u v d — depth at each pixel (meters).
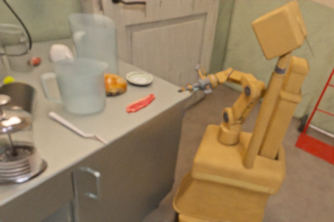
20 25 1.097
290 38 0.757
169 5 1.661
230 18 2.637
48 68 1.042
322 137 2.735
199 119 2.385
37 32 1.153
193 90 1.105
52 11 1.167
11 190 0.656
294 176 2.134
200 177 1.173
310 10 2.354
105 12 1.297
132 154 1.011
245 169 1.156
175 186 1.747
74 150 0.776
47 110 0.873
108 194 0.997
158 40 1.708
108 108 0.949
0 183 0.659
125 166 1.007
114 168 0.954
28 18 1.109
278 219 1.764
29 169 0.674
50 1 1.147
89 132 0.841
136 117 0.949
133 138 0.970
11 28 1.078
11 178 0.663
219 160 1.147
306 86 2.692
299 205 1.910
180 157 1.956
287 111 1.103
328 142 2.691
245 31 2.658
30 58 0.995
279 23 0.744
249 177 1.165
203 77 1.103
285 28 0.747
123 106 0.978
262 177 1.166
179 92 1.058
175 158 1.383
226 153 1.192
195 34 2.069
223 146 1.222
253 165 1.178
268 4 2.459
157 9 1.582
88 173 0.852
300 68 0.997
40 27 1.154
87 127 0.855
